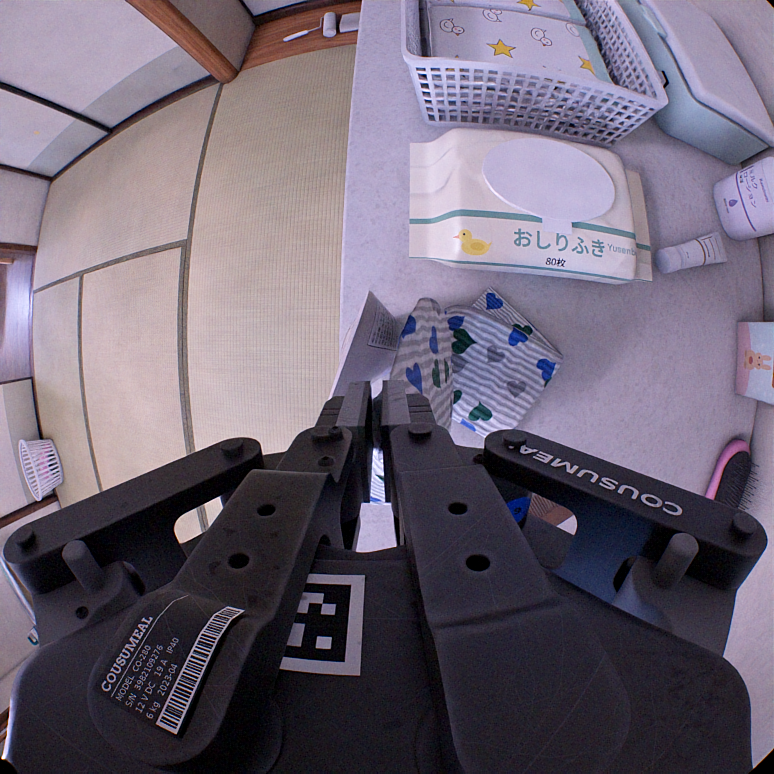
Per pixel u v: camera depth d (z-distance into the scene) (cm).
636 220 18.4
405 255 23.9
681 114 13.6
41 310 137.6
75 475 148.0
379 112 22.4
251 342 110.8
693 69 8.9
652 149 18.3
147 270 115.6
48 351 139.3
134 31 49.6
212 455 6.0
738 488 18.5
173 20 49.4
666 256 18.4
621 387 22.3
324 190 99.5
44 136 80.2
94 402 132.6
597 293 21.8
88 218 120.4
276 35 91.0
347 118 94.2
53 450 151.2
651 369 21.6
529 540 5.9
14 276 146.5
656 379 21.6
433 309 16.5
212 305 111.7
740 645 10.5
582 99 14.0
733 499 18.8
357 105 22.5
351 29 85.3
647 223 19.9
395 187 23.3
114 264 119.7
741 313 18.6
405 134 22.4
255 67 95.3
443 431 6.8
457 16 15.0
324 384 108.3
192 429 120.6
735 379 19.6
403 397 9.1
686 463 21.7
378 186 23.4
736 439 19.5
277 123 98.2
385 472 7.8
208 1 55.9
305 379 109.1
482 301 23.1
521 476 5.4
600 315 21.9
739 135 10.8
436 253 21.2
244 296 109.0
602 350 22.3
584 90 12.9
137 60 67.8
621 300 21.4
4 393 121.5
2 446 116.6
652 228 19.8
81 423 138.1
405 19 12.8
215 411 117.2
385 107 22.2
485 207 18.2
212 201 106.5
